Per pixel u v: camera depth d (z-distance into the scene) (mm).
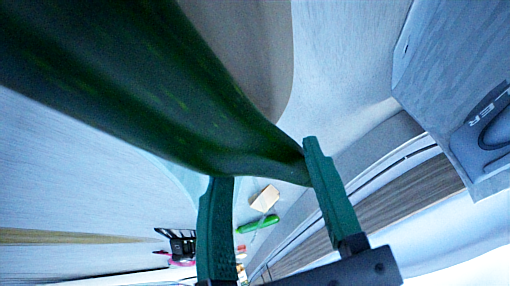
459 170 142
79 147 138
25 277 298
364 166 295
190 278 433
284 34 80
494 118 94
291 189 388
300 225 477
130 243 253
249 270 1033
